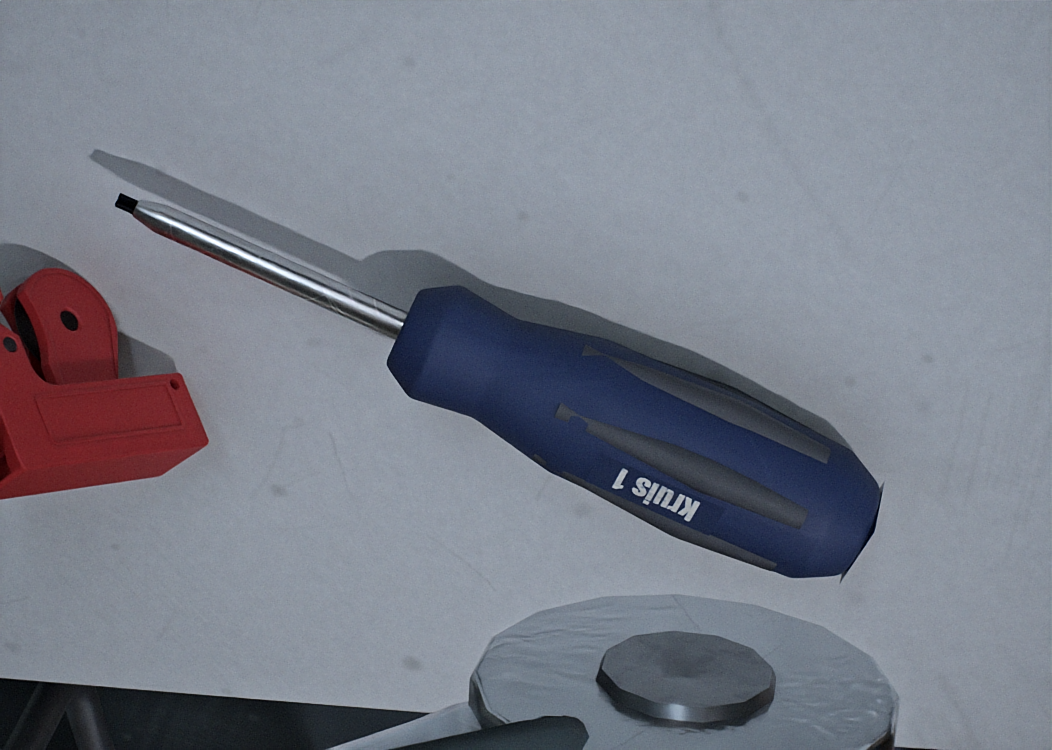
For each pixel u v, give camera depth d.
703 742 0.091
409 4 0.478
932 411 0.507
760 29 0.464
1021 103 0.461
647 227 0.496
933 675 0.550
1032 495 0.514
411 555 0.563
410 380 0.499
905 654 0.548
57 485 0.515
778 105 0.473
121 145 0.513
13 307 0.526
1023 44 0.454
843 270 0.492
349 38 0.486
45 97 0.510
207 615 0.589
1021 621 0.535
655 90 0.477
